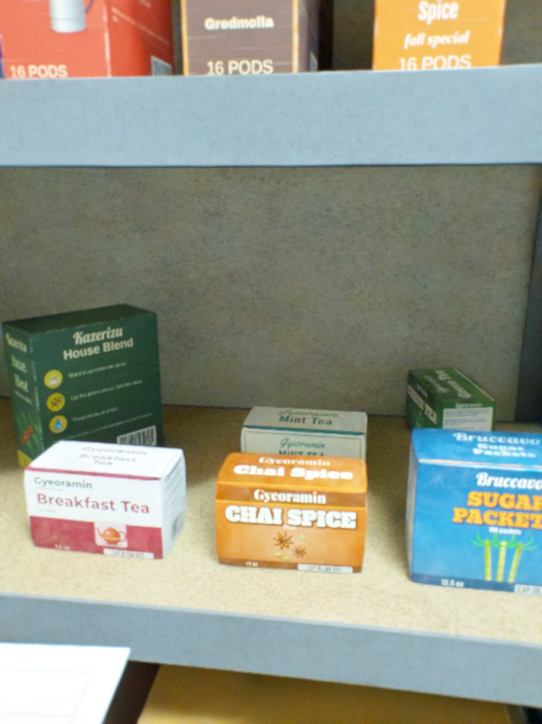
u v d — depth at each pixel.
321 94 0.376
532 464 0.493
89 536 0.565
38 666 0.317
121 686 0.786
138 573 0.544
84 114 0.399
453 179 0.806
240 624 0.492
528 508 0.493
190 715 0.601
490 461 0.498
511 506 0.495
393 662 0.481
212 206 0.860
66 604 0.511
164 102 0.390
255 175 0.840
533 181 0.794
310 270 0.865
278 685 0.635
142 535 0.555
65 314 0.731
